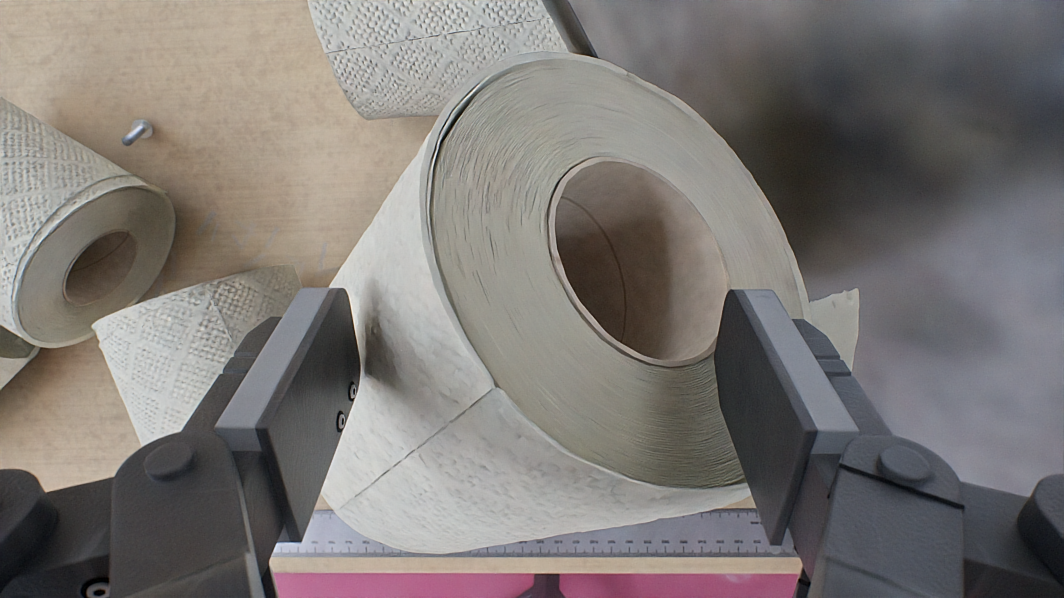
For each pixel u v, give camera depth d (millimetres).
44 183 274
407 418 113
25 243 264
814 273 182
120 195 295
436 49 258
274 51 342
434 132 104
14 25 349
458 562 364
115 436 368
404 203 105
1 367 313
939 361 165
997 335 151
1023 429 157
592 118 127
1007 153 134
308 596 1283
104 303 327
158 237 339
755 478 96
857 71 149
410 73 266
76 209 273
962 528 65
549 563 361
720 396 114
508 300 99
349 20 252
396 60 262
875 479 70
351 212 348
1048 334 143
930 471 71
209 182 351
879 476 70
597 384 102
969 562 67
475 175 105
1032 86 125
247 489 77
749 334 99
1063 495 68
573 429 97
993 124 133
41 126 302
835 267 176
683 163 137
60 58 349
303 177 348
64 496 74
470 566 364
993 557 68
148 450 74
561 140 120
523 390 95
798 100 162
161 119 349
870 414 86
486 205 104
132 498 68
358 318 120
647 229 141
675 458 105
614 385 104
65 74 350
